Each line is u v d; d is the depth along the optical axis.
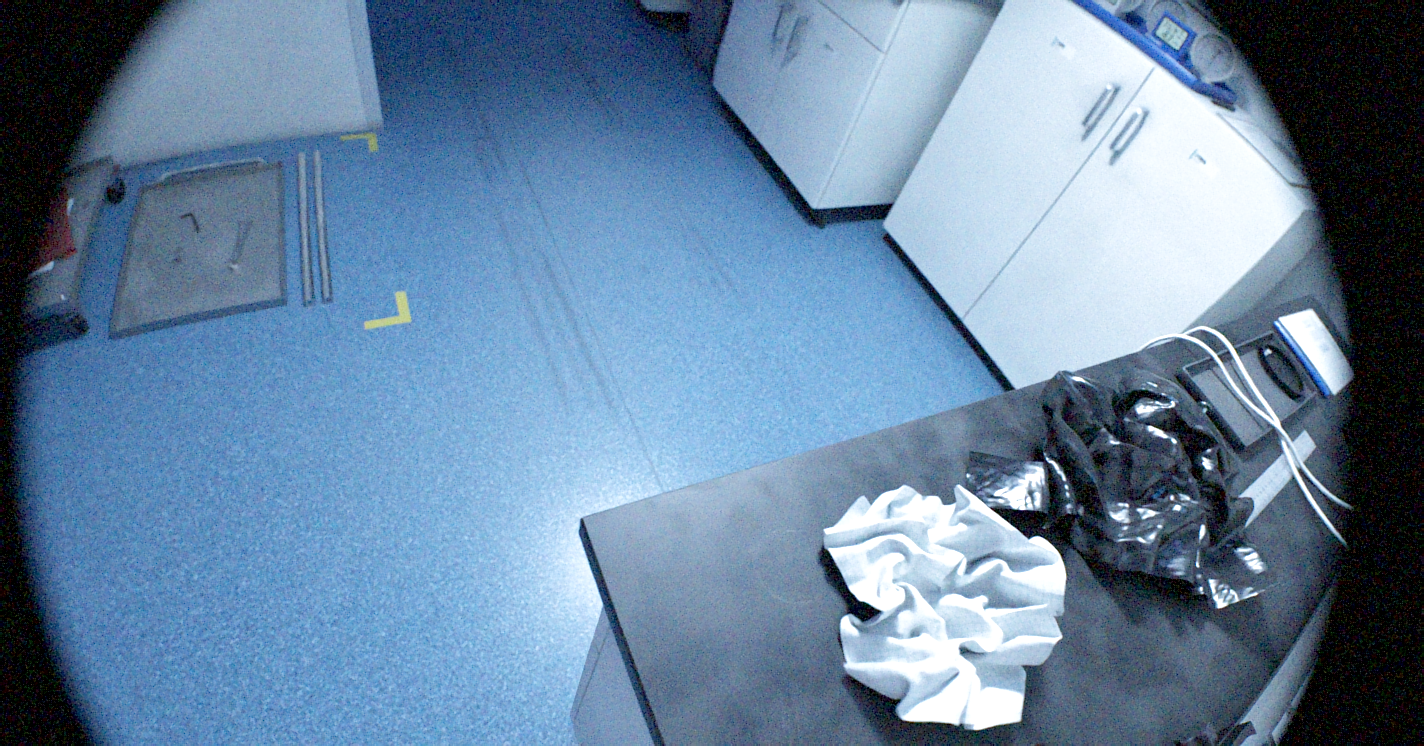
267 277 1.399
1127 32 1.159
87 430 1.082
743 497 0.402
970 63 1.601
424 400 1.304
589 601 1.134
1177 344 0.640
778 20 1.743
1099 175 1.285
